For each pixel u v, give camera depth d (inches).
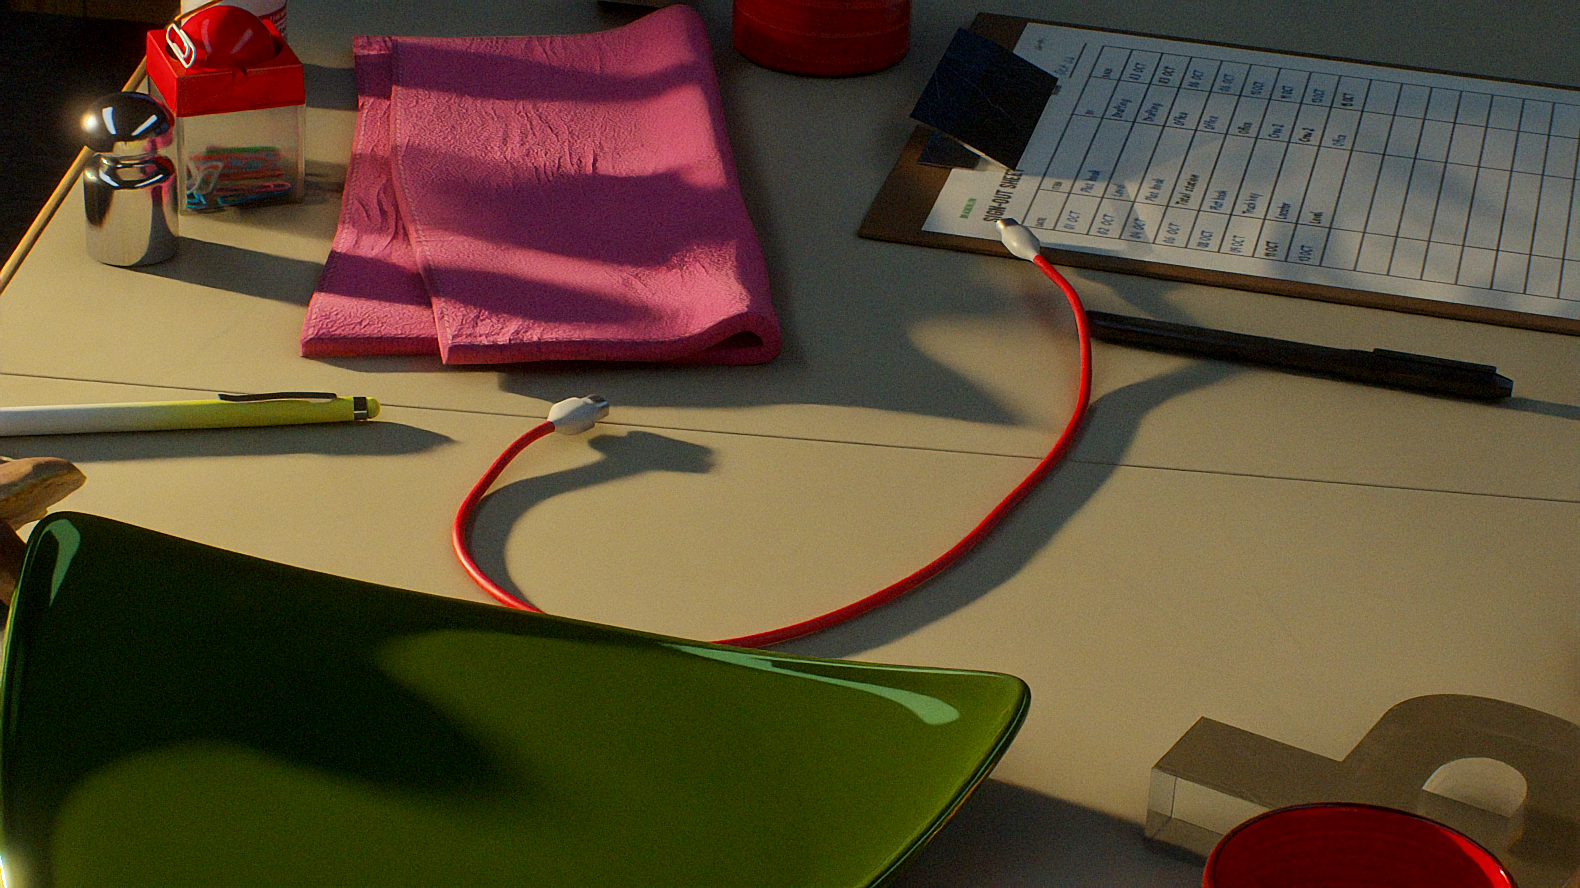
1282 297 51.99
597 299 50.08
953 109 55.74
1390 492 47.03
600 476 46.51
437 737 40.40
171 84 52.14
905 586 44.17
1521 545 45.95
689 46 57.27
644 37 57.86
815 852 38.64
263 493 45.75
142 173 50.82
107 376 48.34
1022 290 51.83
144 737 40.07
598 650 42.04
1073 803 40.40
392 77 57.04
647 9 60.68
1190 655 43.27
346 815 39.01
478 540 44.95
